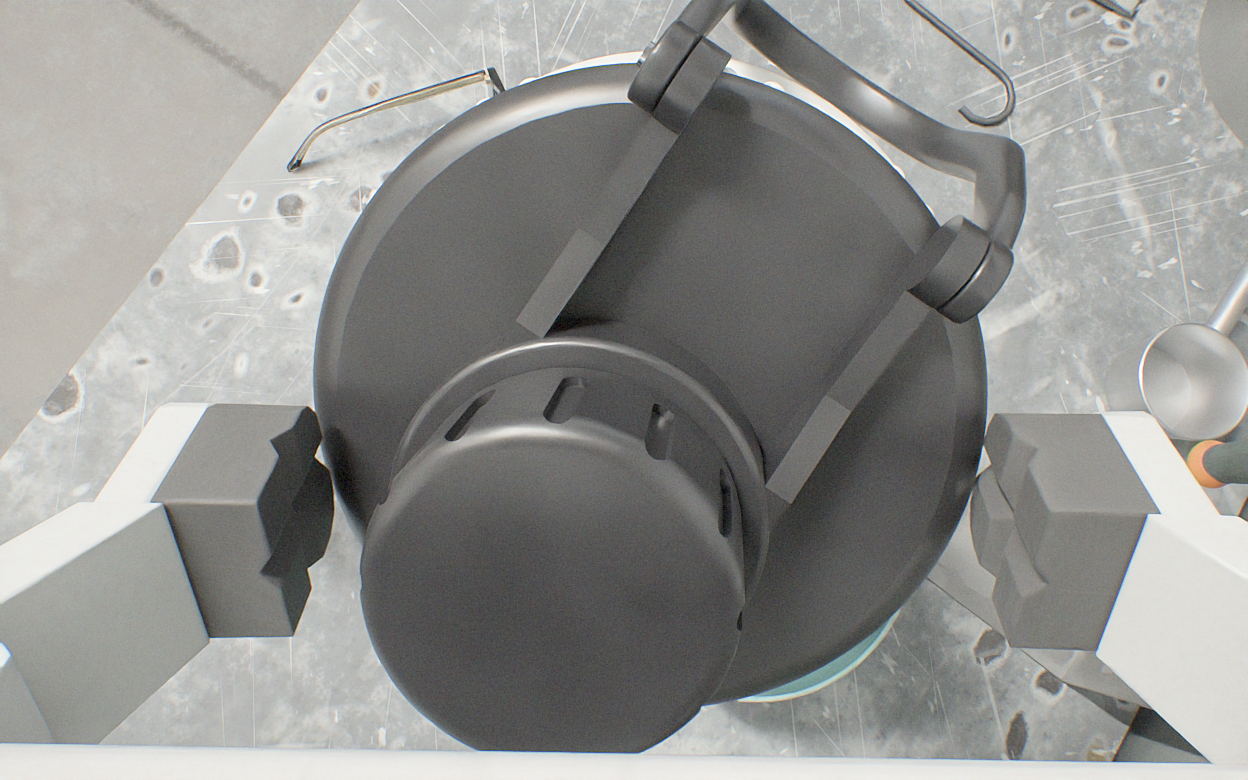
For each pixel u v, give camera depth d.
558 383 0.089
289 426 0.100
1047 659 0.626
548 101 0.099
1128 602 0.093
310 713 0.573
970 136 0.124
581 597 0.083
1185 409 0.661
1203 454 0.526
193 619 0.097
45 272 1.437
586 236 0.096
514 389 0.090
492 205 0.102
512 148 0.100
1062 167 0.677
